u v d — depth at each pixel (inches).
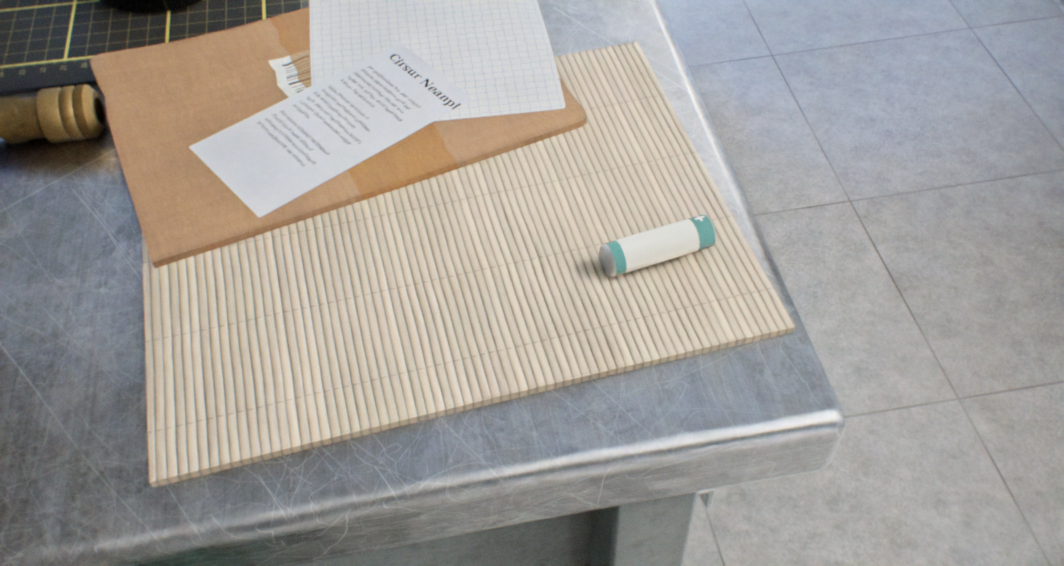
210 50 20.85
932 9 81.12
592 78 20.47
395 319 16.51
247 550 14.71
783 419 15.47
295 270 17.20
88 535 14.30
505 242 17.60
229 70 20.42
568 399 15.68
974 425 56.45
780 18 80.60
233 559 14.82
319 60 20.63
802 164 69.90
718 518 52.82
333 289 16.92
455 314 16.57
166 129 19.22
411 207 18.15
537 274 17.12
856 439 55.86
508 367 15.88
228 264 17.29
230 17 21.85
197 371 15.87
